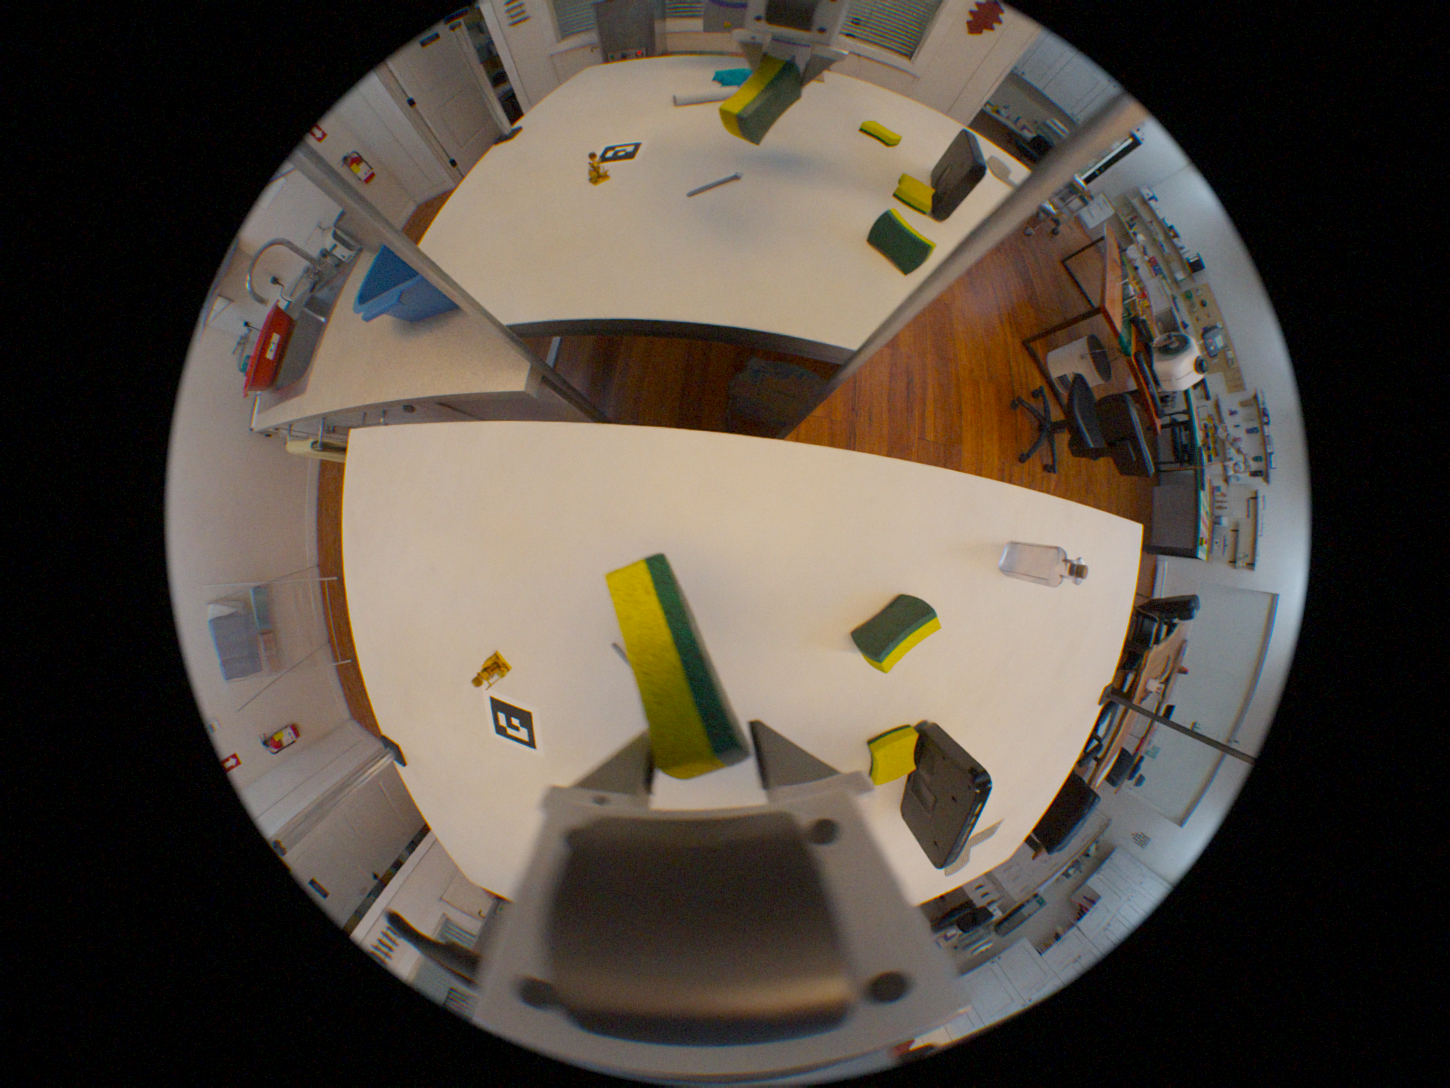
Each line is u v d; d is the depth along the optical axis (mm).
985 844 415
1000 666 380
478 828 313
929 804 294
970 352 1347
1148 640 1019
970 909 849
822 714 356
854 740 361
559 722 330
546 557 328
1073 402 938
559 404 483
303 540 879
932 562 363
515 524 324
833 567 353
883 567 357
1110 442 754
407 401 333
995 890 976
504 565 323
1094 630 411
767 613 348
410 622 309
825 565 352
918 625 294
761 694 349
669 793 343
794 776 76
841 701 357
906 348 1314
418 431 307
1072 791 676
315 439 373
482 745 319
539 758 328
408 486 307
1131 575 428
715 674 126
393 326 307
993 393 1361
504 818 320
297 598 763
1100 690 430
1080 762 785
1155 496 1601
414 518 309
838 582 353
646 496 336
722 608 344
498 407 514
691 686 100
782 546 348
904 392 1314
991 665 378
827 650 354
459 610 318
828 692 356
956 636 370
